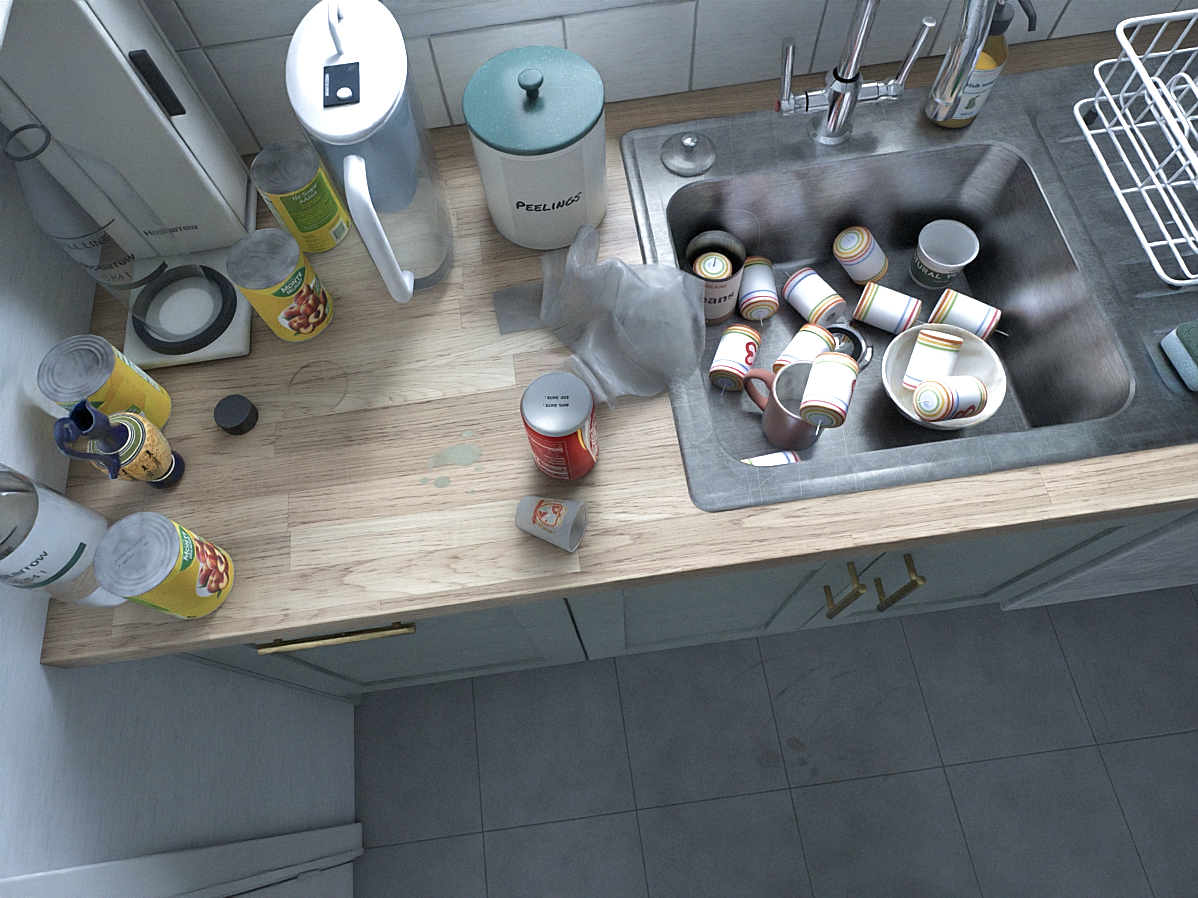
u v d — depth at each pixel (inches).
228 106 35.63
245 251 31.04
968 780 57.65
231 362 33.68
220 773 40.63
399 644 43.85
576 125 29.75
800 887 55.56
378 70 26.33
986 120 36.44
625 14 33.97
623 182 36.36
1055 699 59.51
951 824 56.57
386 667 50.17
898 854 56.02
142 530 26.49
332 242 35.50
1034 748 58.25
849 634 62.34
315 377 33.13
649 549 29.26
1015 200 36.63
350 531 30.25
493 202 33.57
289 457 31.69
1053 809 56.57
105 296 35.50
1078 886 54.59
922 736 59.03
